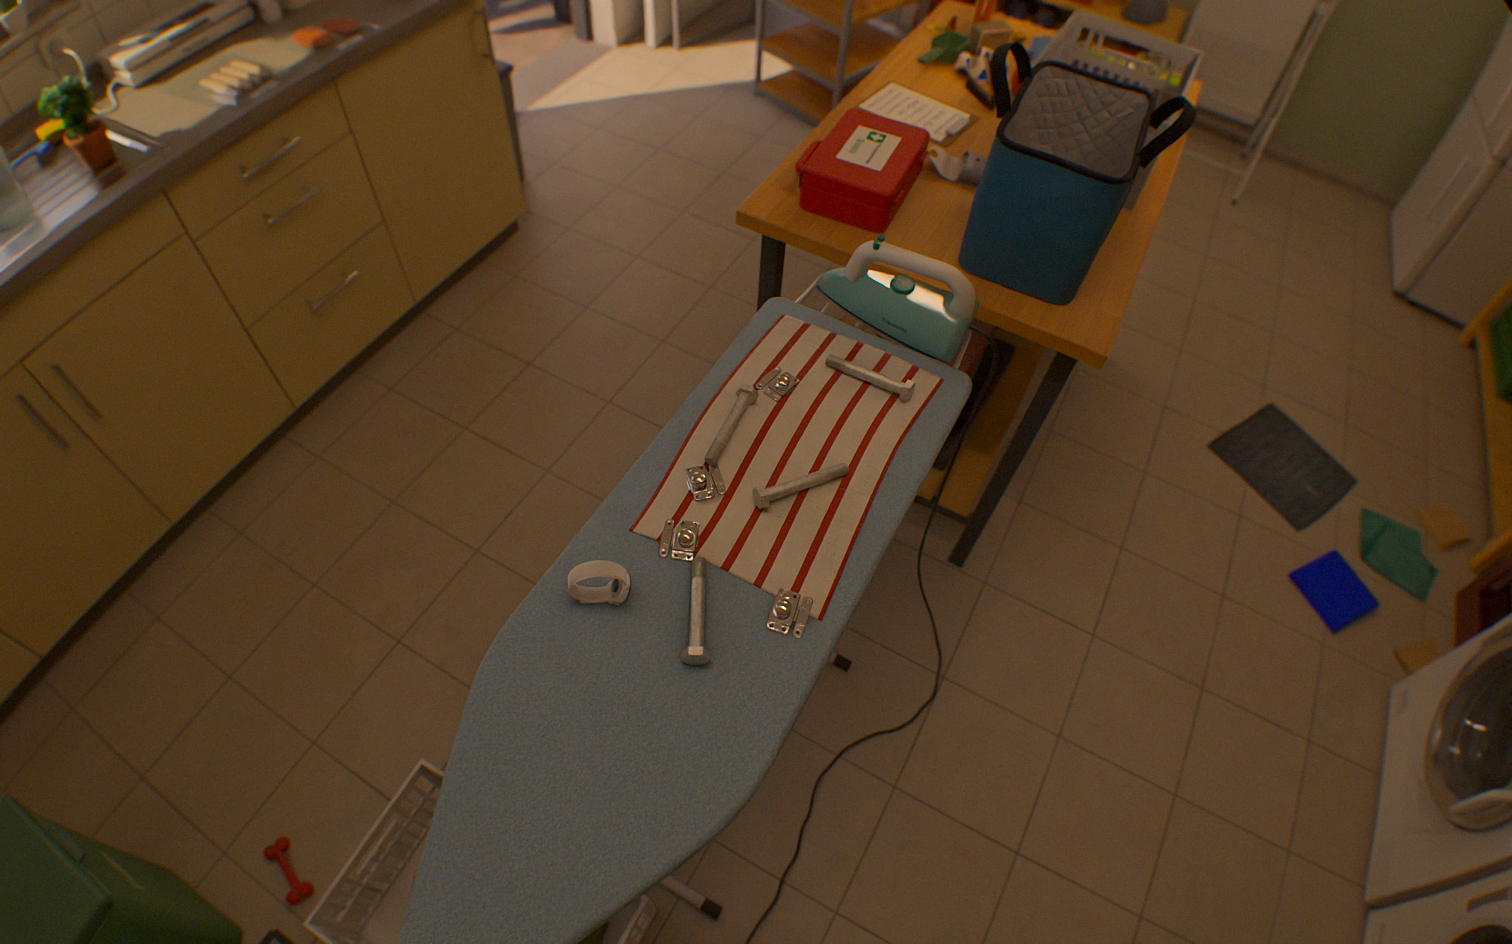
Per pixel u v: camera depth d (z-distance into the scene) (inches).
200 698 69.34
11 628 62.01
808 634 38.48
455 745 34.80
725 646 37.95
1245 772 69.23
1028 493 86.25
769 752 35.19
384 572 77.73
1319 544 83.89
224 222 66.18
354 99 72.52
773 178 60.85
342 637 73.61
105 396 62.70
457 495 83.24
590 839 32.77
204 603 74.79
